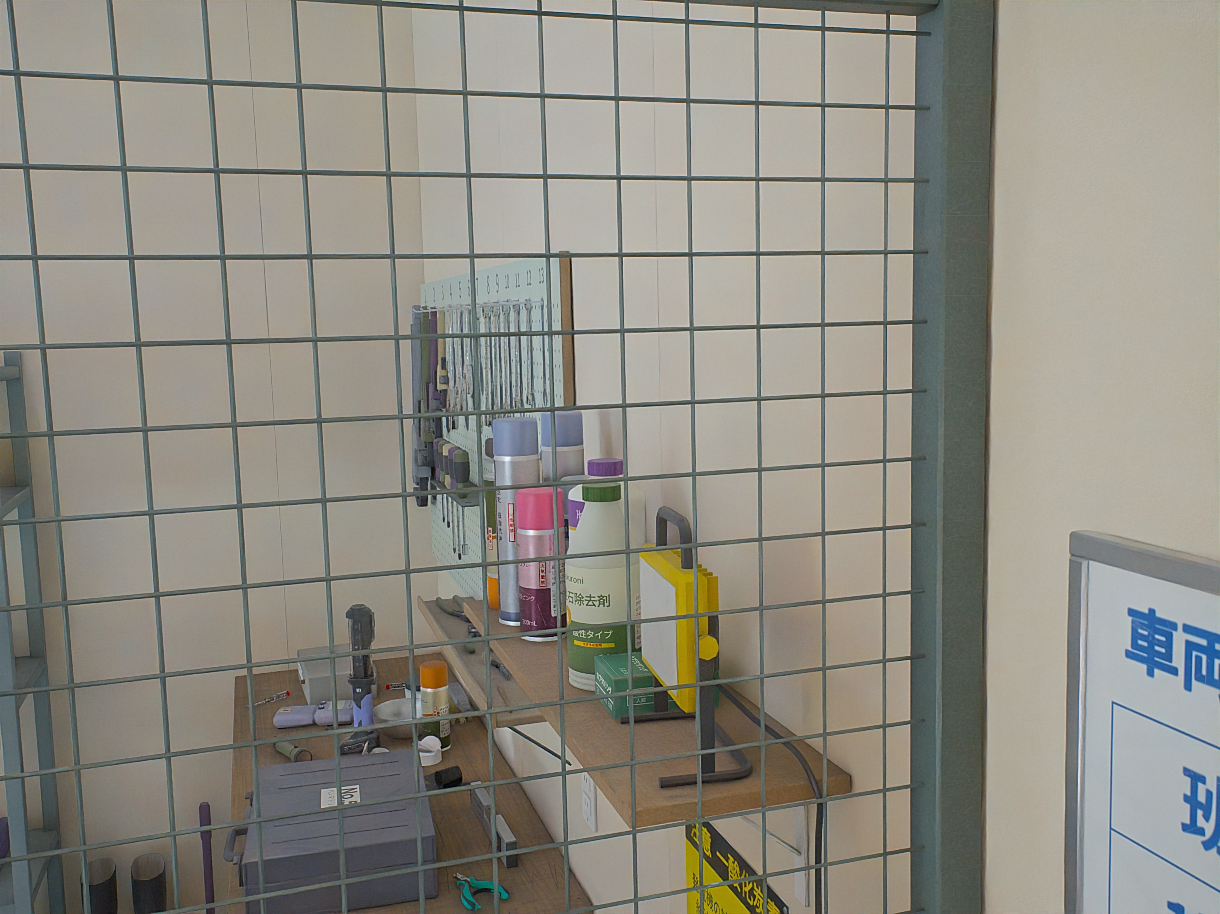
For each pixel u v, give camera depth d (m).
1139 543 0.694
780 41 1.112
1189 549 0.664
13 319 3.049
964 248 0.809
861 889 1.060
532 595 1.519
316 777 2.244
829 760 1.096
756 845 1.284
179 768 3.301
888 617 0.983
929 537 0.840
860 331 0.999
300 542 3.335
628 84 1.540
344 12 3.219
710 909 1.427
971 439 0.827
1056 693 0.782
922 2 0.786
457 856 2.144
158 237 3.134
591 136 1.713
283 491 3.305
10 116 2.999
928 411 0.831
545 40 1.926
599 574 1.293
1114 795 0.718
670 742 1.152
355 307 3.312
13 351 3.019
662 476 0.776
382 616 3.432
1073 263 0.741
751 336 1.214
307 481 3.323
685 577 1.031
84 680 3.198
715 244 1.291
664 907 1.605
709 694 1.040
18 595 3.124
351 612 2.630
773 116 1.135
